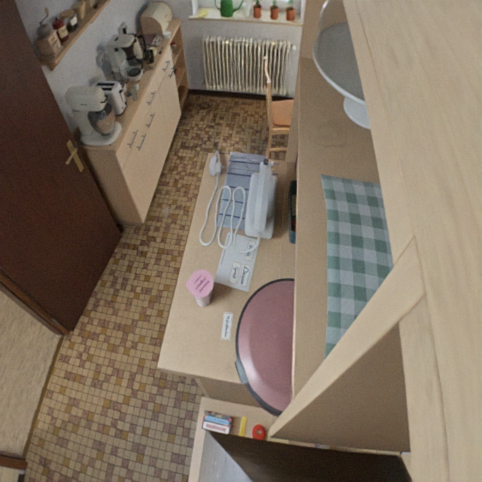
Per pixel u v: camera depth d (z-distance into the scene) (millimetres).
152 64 2774
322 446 1083
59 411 2078
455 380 65
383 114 133
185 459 1943
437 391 73
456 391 64
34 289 1889
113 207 2713
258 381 593
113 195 2579
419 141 95
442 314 74
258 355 614
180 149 3480
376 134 141
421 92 95
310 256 459
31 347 2319
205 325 757
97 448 1962
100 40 2468
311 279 439
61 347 2327
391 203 118
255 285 811
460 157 71
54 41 1738
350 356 152
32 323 2426
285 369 597
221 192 981
